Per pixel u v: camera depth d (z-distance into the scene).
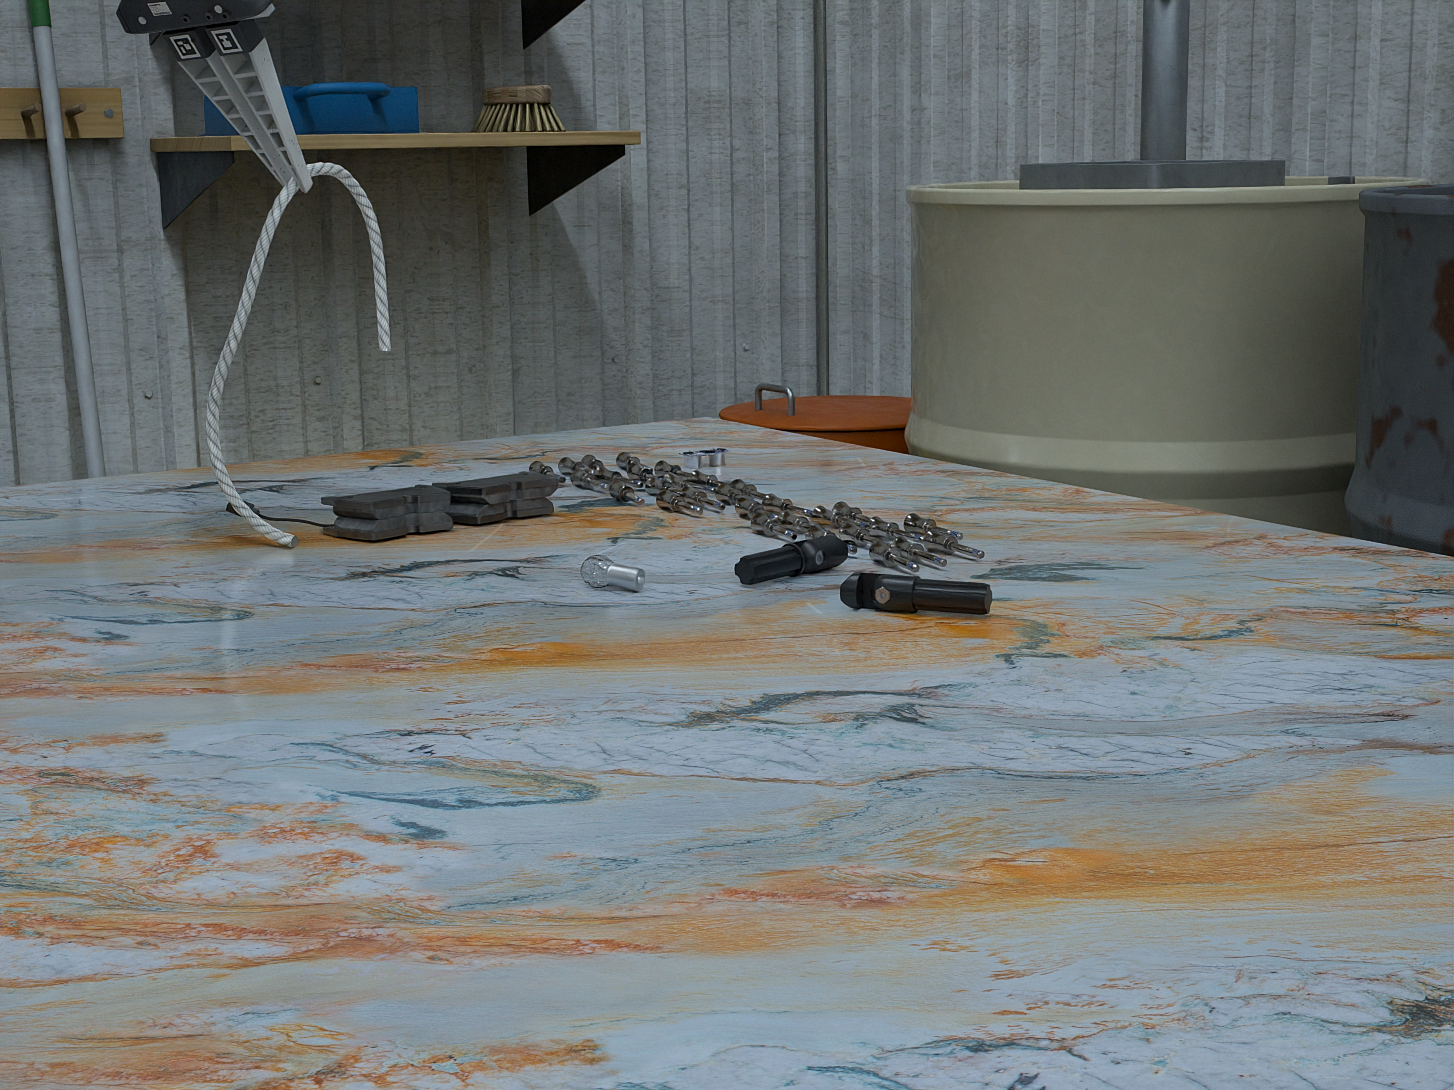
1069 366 2.179
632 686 1.160
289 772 1.011
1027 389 2.211
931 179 3.401
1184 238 2.119
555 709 1.115
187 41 1.476
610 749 1.040
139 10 1.461
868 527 1.575
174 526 1.678
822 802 0.951
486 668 1.205
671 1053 0.692
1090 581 1.412
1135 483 2.170
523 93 3.006
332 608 1.369
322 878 0.864
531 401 3.422
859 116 3.577
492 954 0.780
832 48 3.585
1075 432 2.189
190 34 1.470
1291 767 0.992
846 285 3.653
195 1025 0.722
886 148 3.524
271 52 3.091
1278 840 0.890
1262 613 1.310
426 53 3.228
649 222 3.493
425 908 0.828
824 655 1.222
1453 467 1.751
